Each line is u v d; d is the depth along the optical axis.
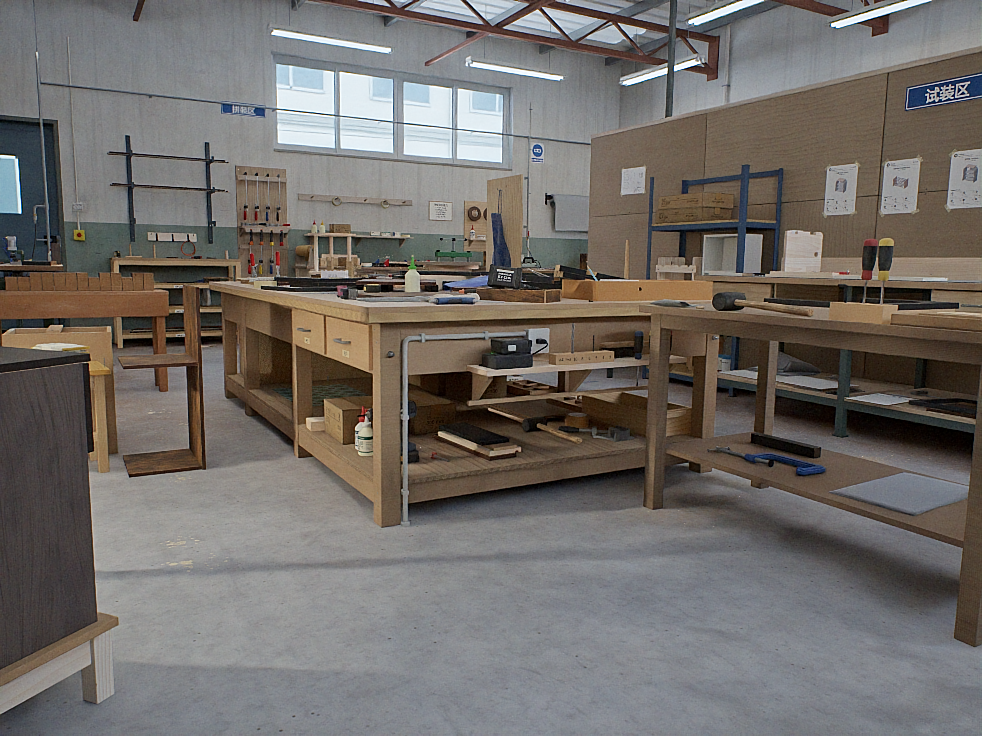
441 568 2.130
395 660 1.635
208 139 7.795
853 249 4.564
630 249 6.340
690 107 9.179
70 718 1.413
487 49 9.232
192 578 2.040
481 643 1.713
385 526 2.451
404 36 8.694
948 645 1.734
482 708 1.463
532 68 8.378
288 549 2.255
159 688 1.516
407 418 2.426
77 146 7.229
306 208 8.381
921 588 2.042
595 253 6.756
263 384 4.321
